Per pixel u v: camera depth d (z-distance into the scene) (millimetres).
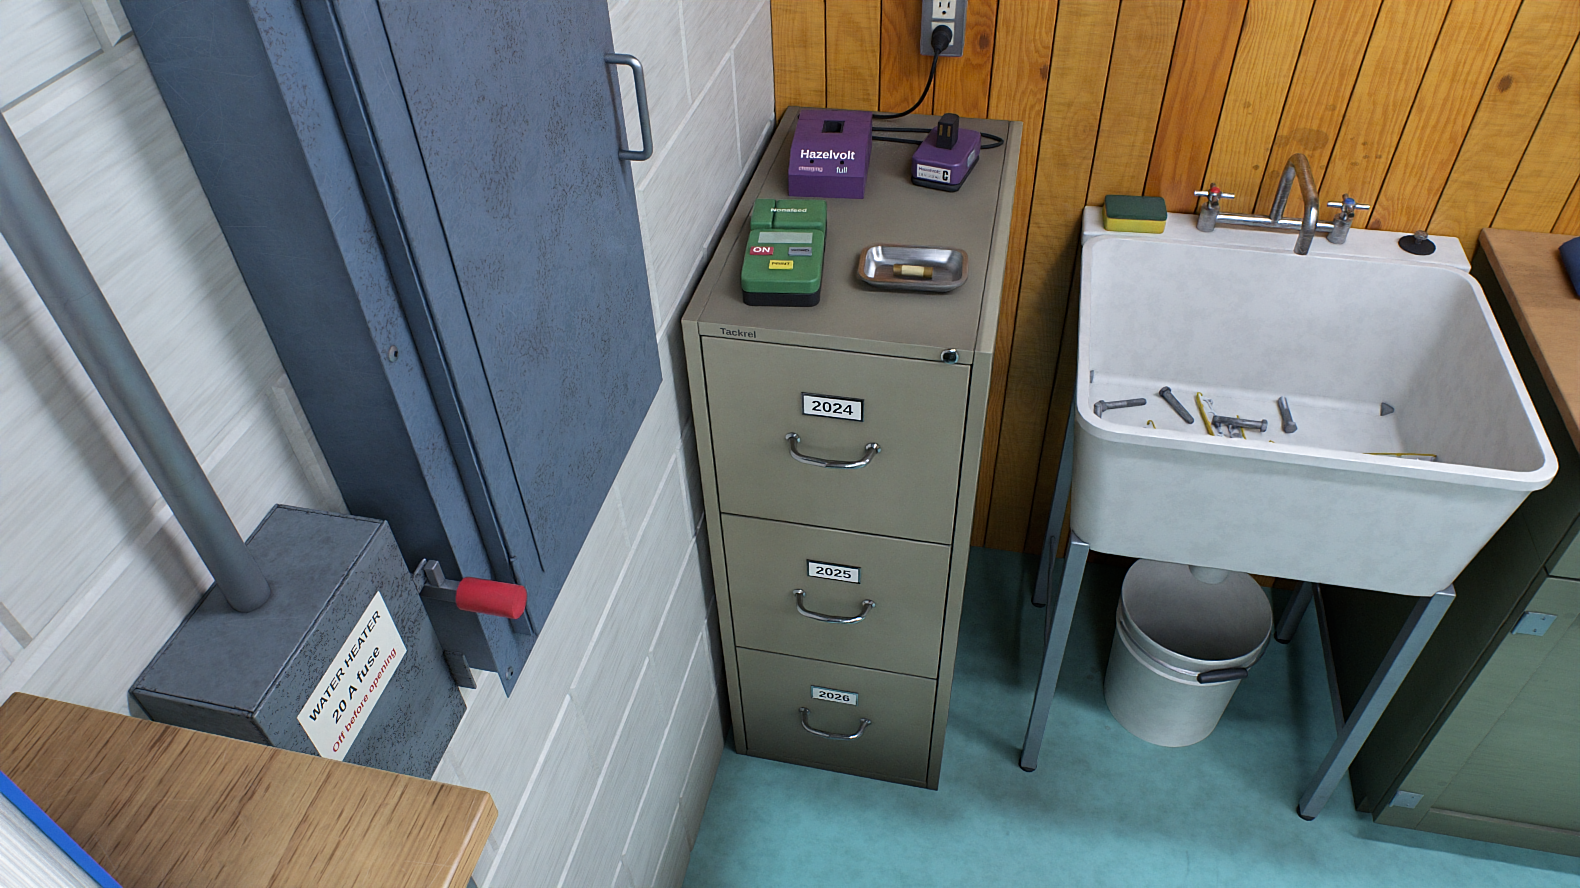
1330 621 2159
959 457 1381
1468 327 1543
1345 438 1717
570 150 752
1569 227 1611
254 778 437
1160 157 1687
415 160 565
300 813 425
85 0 474
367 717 633
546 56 696
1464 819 1726
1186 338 1765
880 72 1698
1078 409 1389
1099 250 1692
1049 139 1709
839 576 1595
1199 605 2043
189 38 489
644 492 1356
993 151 1623
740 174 1636
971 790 1955
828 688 1806
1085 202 1781
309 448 672
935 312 1320
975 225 1467
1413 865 1815
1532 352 1436
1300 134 1612
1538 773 1619
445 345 621
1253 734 2017
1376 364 1715
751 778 1990
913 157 1528
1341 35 1503
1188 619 2078
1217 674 1801
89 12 476
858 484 1457
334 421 656
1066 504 2045
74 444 495
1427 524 1360
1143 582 2011
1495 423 1419
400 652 661
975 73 1663
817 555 1578
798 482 1481
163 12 483
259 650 560
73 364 489
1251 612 1929
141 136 510
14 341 457
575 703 1213
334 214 533
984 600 2281
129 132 503
